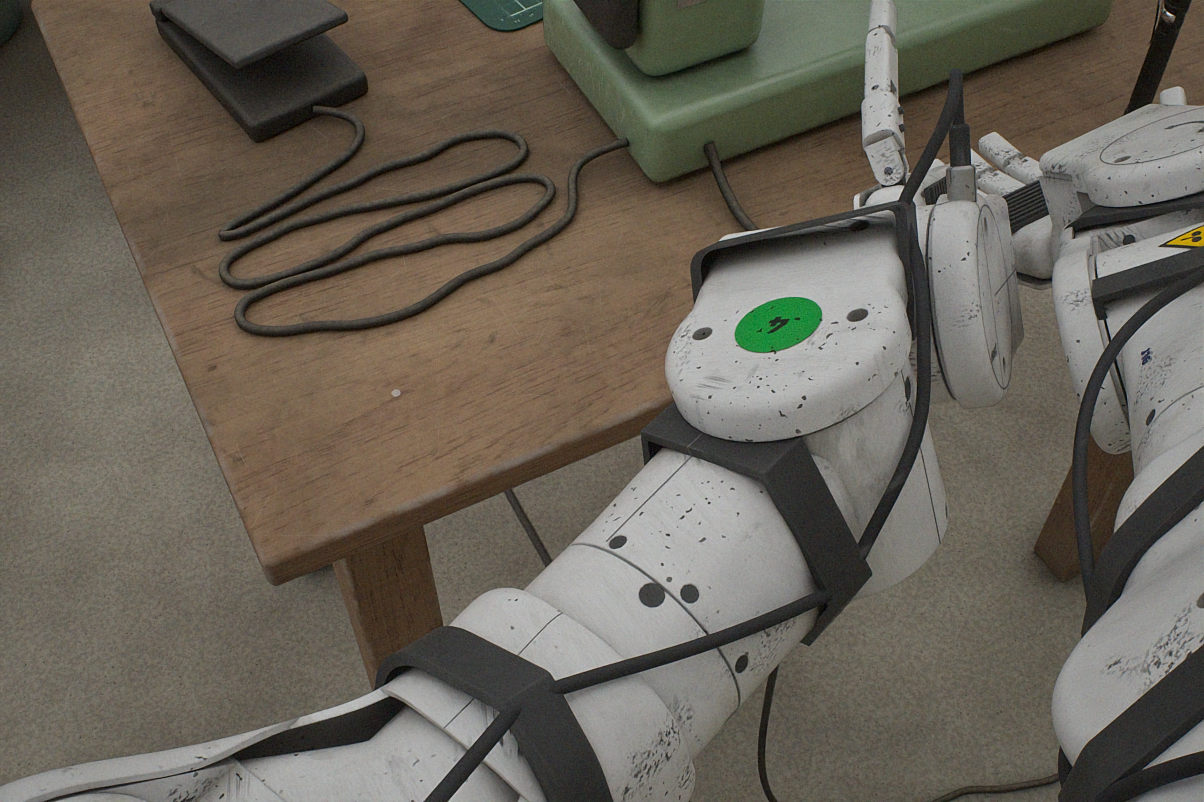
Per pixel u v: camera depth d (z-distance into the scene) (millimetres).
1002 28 936
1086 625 425
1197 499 394
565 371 801
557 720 376
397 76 962
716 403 436
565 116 938
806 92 887
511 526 1587
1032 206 713
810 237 491
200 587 1533
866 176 904
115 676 1465
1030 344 1762
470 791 376
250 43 886
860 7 917
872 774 1407
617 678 390
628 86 868
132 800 364
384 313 827
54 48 979
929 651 1493
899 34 901
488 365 804
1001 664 1484
